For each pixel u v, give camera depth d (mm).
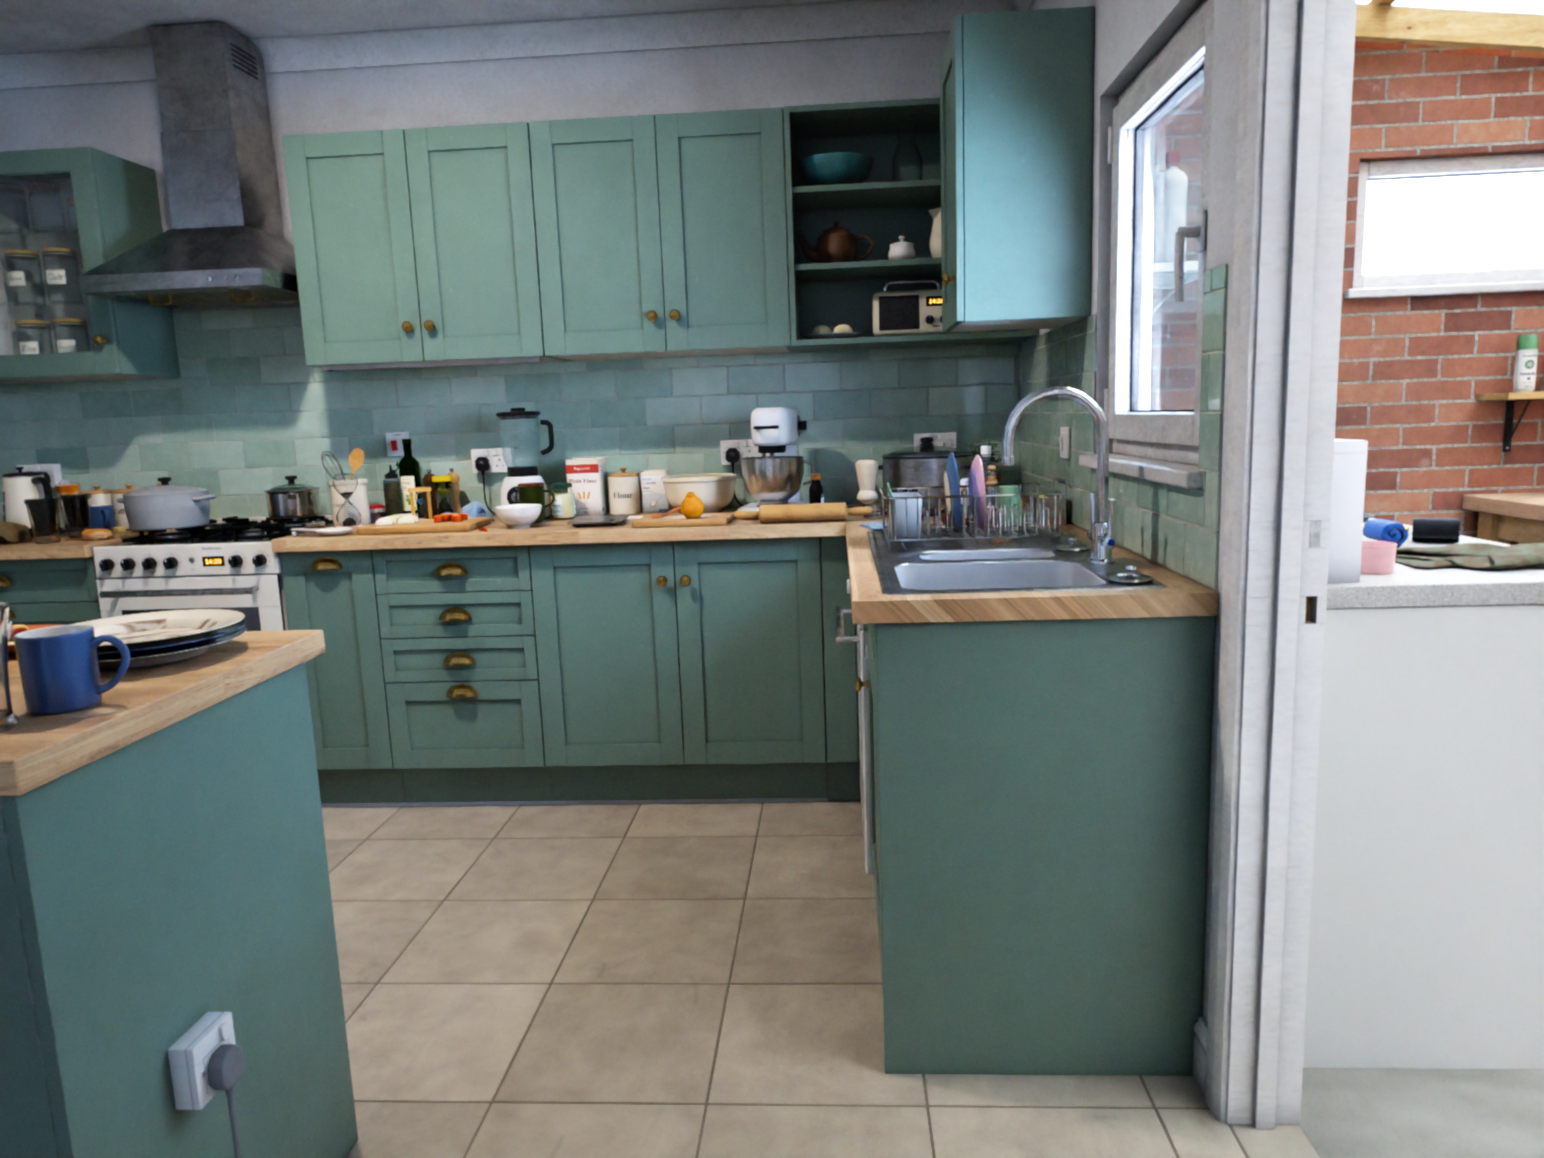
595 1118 1838
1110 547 2022
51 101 3607
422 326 3322
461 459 3715
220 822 1432
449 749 3292
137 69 3560
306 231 3296
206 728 1406
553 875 2832
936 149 3432
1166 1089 1860
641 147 3191
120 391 3754
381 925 2583
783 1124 1805
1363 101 3343
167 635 1551
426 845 3068
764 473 3195
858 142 3444
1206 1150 1705
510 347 3316
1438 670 1771
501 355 3322
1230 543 1639
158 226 3631
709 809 3269
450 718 3276
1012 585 2172
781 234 3207
